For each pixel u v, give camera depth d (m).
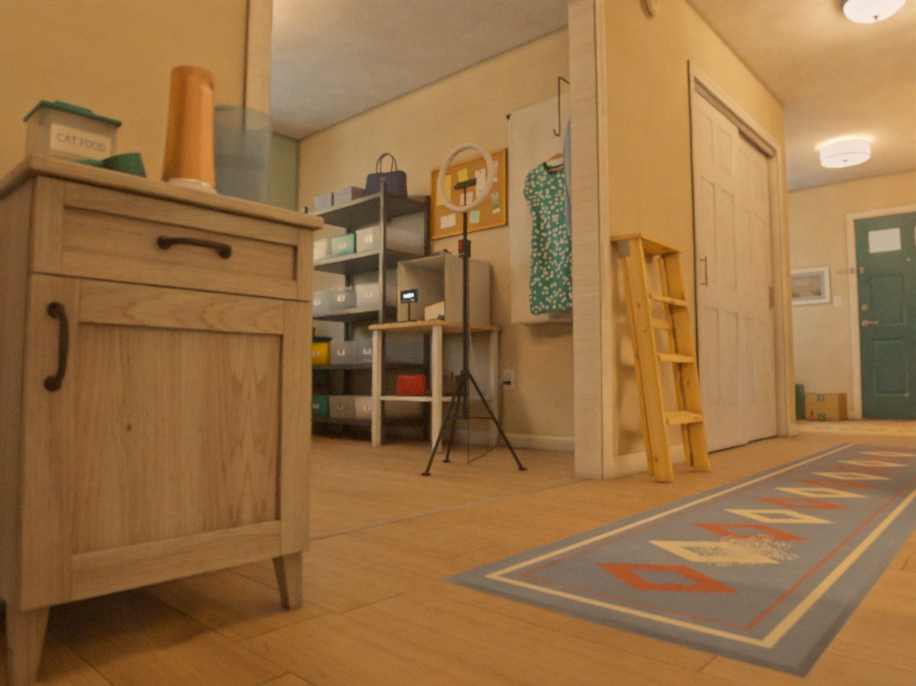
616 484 2.441
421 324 3.577
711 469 2.843
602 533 1.633
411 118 4.579
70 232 0.855
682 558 1.396
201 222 0.987
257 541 1.032
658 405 2.509
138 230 0.923
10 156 1.104
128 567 0.883
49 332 0.824
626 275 2.632
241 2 1.455
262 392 1.061
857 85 4.414
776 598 1.129
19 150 1.115
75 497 0.845
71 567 0.830
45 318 0.821
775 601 1.114
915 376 6.086
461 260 3.802
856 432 4.727
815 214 6.751
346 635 0.987
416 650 0.932
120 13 1.253
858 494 2.153
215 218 1.004
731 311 3.793
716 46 3.772
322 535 1.619
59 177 0.841
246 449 1.035
